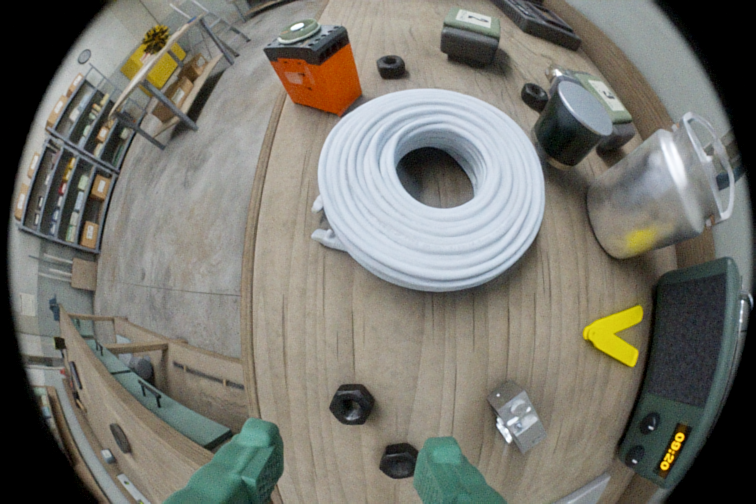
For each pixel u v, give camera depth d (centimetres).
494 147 14.3
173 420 27.7
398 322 18.2
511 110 20.7
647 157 8.2
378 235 13.8
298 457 16.5
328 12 29.8
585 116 10.3
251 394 18.2
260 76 149.6
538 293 17.2
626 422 12.0
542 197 13.4
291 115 23.4
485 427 15.6
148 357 94.5
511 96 21.1
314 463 16.3
